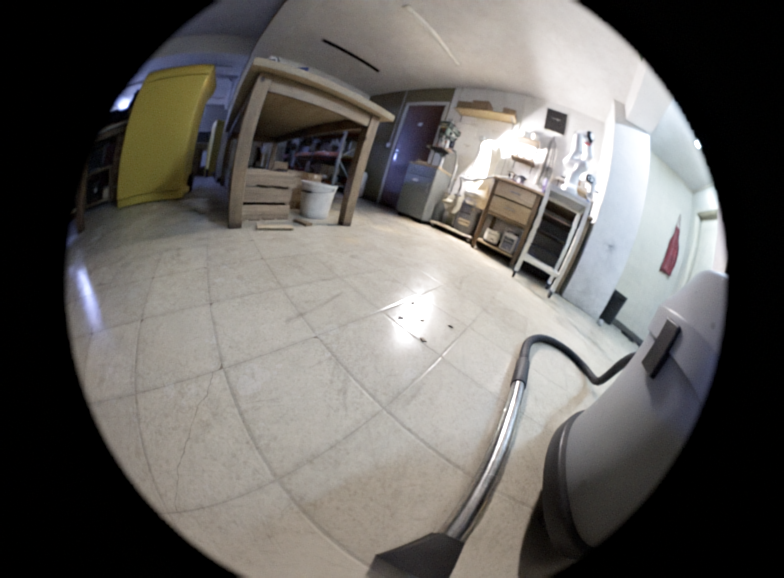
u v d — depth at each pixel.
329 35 1.146
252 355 0.281
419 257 1.103
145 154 0.443
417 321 0.541
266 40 0.880
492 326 0.634
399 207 2.600
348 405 0.271
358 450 0.209
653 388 0.063
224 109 3.590
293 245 0.753
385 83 2.540
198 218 0.712
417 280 0.800
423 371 0.382
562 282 1.510
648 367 0.083
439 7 0.562
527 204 1.597
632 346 1.015
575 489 0.080
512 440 0.256
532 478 0.176
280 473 0.141
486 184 2.084
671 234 0.677
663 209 0.713
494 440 0.234
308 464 0.168
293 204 1.344
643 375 0.092
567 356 0.573
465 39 0.979
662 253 0.848
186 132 0.686
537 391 0.385
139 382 0.098
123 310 0.146
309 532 0.083
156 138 0.463
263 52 1.150
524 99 1.609
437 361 0.419
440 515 0.134
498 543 0.075
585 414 0.182
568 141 1.458
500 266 1.692
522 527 0.091
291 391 0.257
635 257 1.185
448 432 0.265
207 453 0.108
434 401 0.320
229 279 0.428
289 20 0.618
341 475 0.169
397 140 3.056
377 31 1.099
